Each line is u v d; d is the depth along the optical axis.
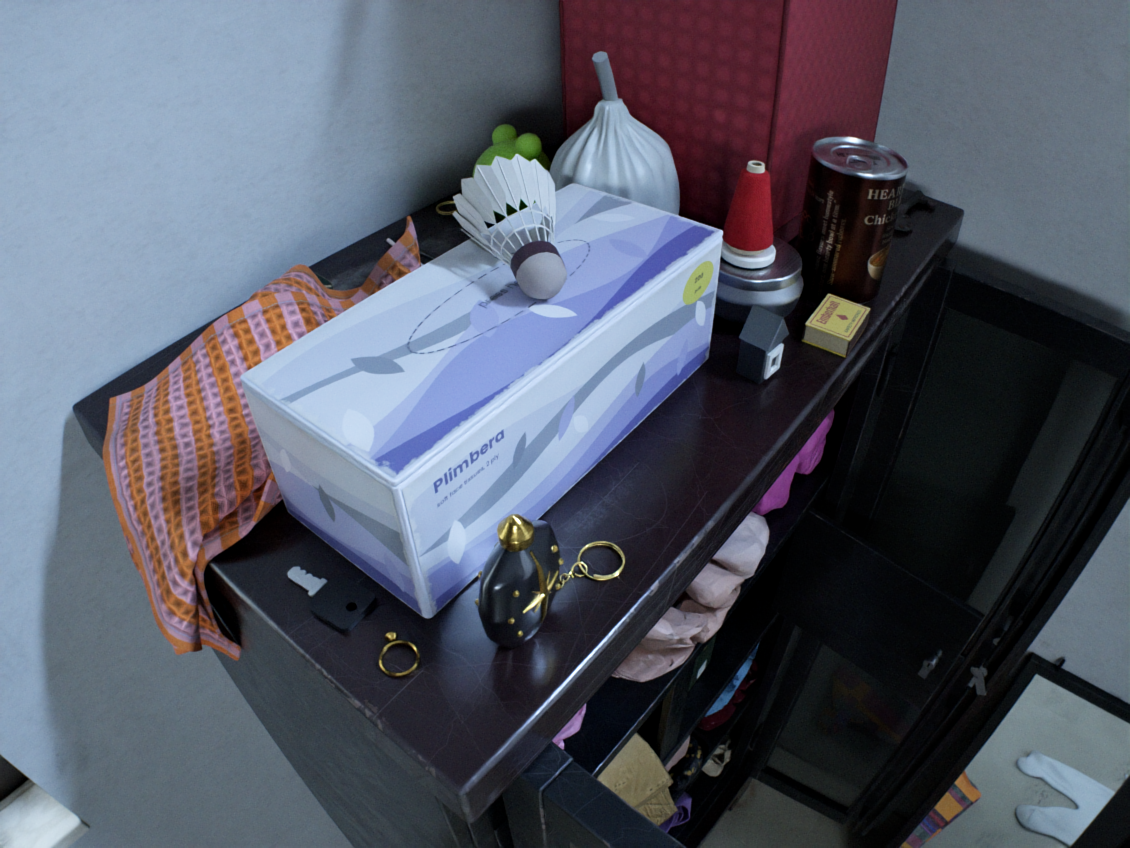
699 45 0.546
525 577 0.332
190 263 0.568
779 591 1.080
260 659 0.509
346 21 0.577
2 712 0.559
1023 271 0.793
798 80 0.542
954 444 0.982
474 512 0.371
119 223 0.502
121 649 0.656
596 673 0.376
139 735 0.712
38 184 0.437
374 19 0.597
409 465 0.319
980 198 0.784
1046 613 0.894
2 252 0.435
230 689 0.806
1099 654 0.966
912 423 1.012
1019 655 0.960
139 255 0.528
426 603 0.371
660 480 0.450
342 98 0.613
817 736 1.559
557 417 0.397
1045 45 0.638
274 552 0.412
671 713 0.848
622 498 0.440
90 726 0.652
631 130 0.547
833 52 0.571
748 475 0.451
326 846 1.125
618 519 0.428
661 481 0.449
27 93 0.401
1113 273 0.714
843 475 0.951
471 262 0.444
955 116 0.751
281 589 0.393
